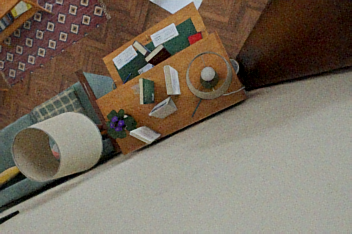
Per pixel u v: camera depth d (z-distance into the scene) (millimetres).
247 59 1522
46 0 2366
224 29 2059
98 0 2254
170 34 1452
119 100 1198
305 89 612
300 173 194
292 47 769
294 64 817
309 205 149
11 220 942
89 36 2348
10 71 2632
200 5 2062
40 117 2104
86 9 2293
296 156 231
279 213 156
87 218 388
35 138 1049
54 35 2425
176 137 1025
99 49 2353
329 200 145
